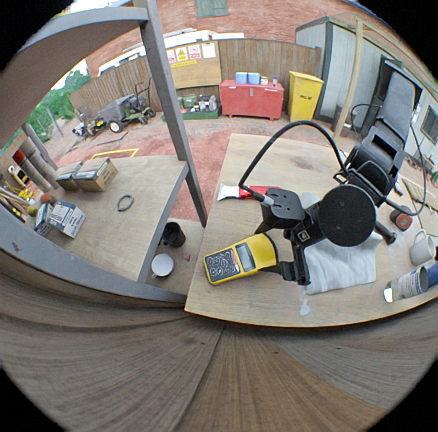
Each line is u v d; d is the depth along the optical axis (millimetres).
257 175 462
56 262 107
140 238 315
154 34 133
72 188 439
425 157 1243
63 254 117
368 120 1757
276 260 286
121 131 2732
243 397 57
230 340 225
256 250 302
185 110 2511
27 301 54
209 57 1842
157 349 116
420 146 1284
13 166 2293
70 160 2679
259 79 1845
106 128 3075
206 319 438
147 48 161
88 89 2321
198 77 2241
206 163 1834
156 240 332
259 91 1908
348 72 1248
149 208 354
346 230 121
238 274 290
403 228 286
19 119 163
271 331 358
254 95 1990
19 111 112
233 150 536
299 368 96
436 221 254
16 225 61
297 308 270
